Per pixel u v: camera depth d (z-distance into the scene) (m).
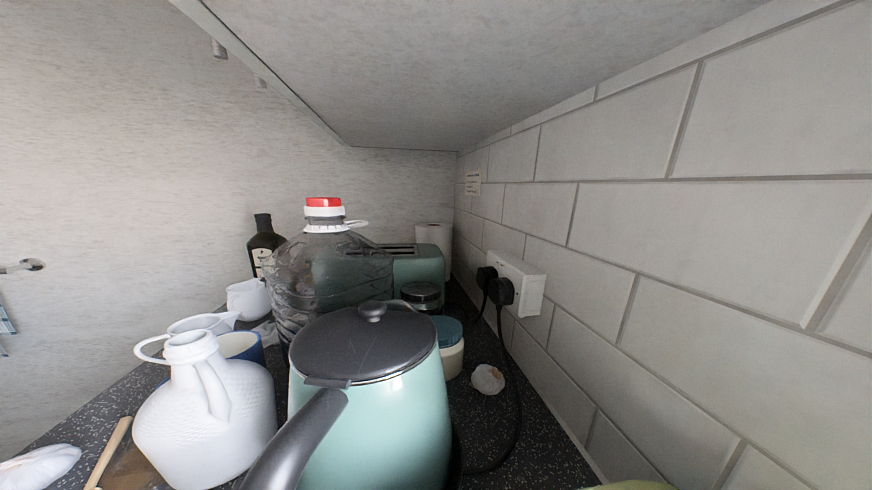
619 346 0.254
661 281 0.211
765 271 0.152
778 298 0.147
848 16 0.121
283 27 0.179
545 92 0.291
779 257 0.146
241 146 0.712
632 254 0.236
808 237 0.136
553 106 0.338
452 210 0.892
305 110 0.386
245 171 0.733
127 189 0.693
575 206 0.305
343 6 0.157
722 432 0.176
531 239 0.404
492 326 0.577
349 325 0.228
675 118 0.196
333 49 0.207
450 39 0.190
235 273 0.818
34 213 0.670
